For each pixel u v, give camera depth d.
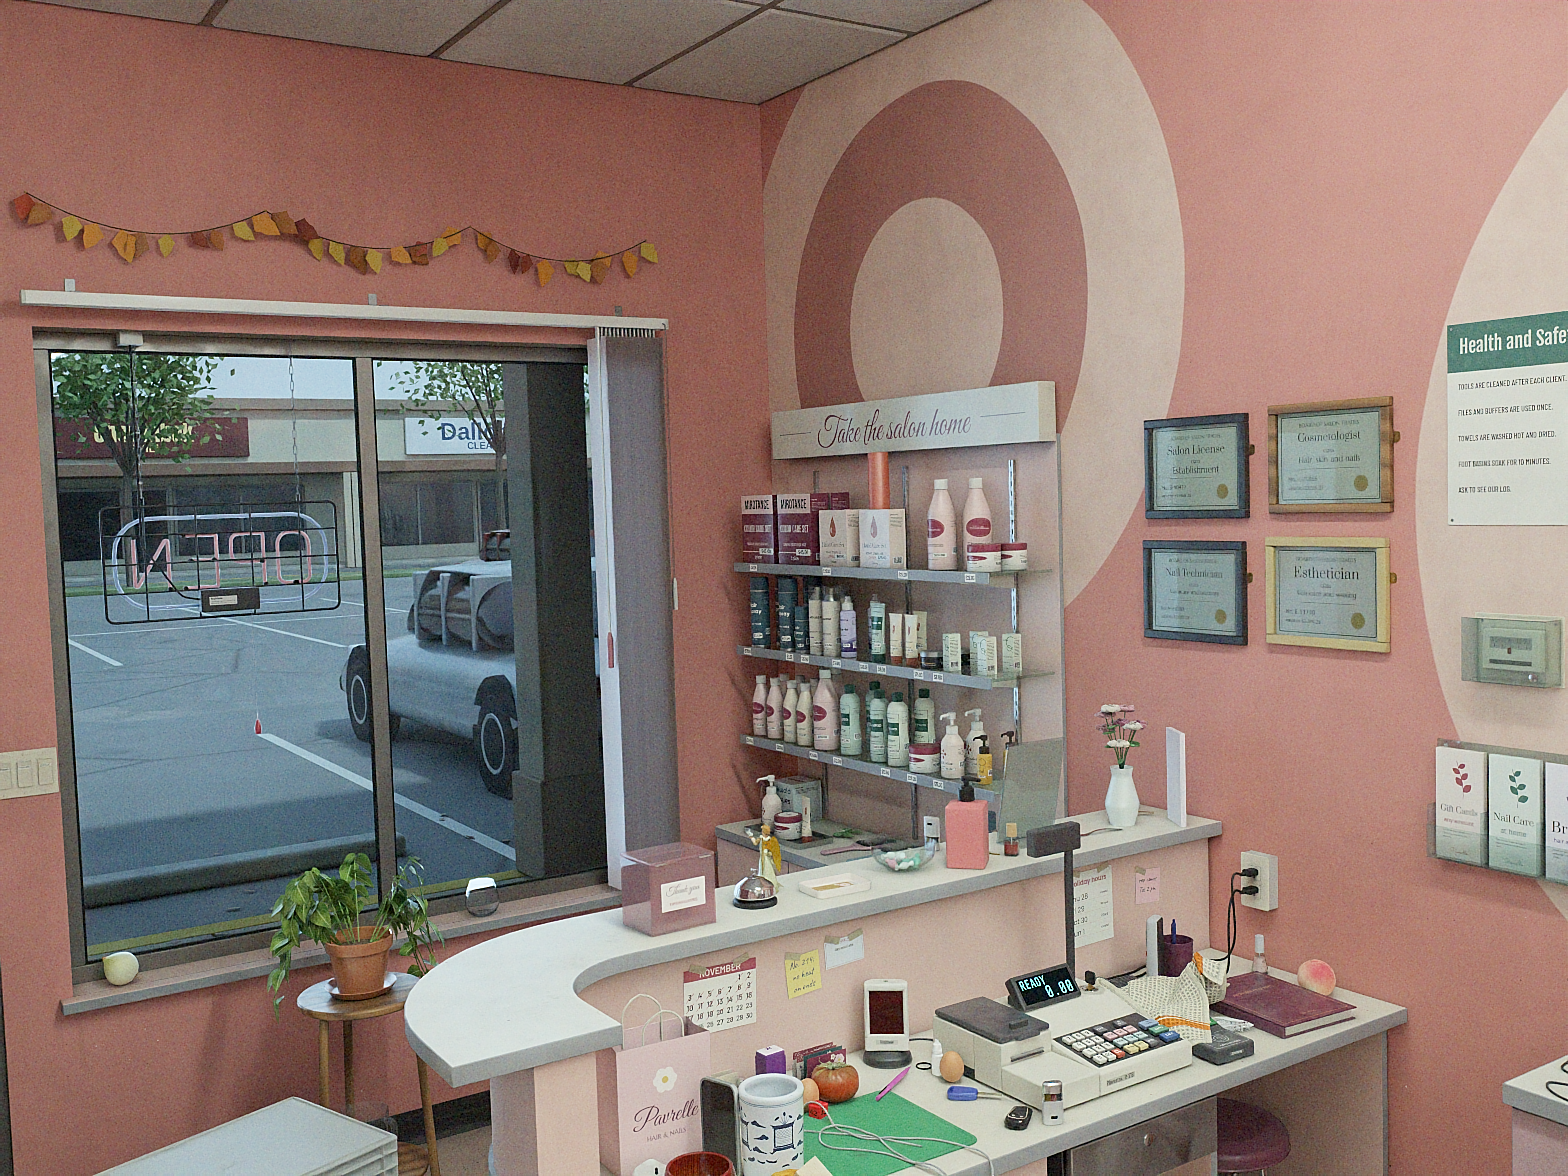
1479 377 2.723
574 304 4.373
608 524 4.345
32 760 3.604
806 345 4.568
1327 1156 3.077
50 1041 3.651
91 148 3.638
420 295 4.112
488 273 4.221
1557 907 2.660
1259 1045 2.753
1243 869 3.180
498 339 4.244
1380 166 2.871
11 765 3.578
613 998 2.498
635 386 4.346
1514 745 2.711
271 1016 3.949
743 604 4.735
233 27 3.779
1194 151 3.252
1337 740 3.031
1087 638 3.618
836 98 4.360
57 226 3.602
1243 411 3.181
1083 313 3.565
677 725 4.614
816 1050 2.656
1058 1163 2.448
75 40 3.611
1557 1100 2.241
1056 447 3.647
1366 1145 2.995
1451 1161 2.869
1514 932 2.732
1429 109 2.777
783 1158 2.241
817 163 4.461
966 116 3.879
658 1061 2.314
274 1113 3.403
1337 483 2.985
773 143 4.656
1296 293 3.050
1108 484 3.529
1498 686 2.730
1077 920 3.102
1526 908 2.710
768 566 4.381
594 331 4.412
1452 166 2.745
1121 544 3.505
